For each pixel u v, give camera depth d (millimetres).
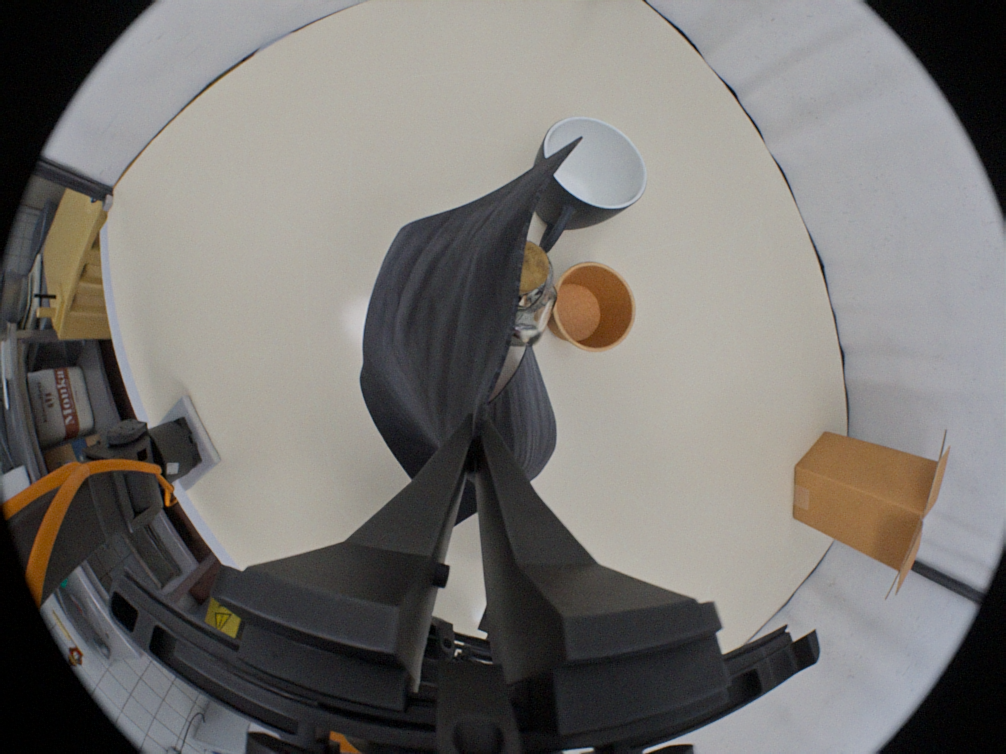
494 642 68
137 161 165
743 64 257
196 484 250
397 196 266
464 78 259
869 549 239
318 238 257
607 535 344
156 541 719
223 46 133
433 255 184
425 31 237
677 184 316
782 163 344
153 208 196
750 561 416
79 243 259
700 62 306
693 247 327
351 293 269
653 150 306
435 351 148
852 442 349
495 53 259
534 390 196
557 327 267
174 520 935
